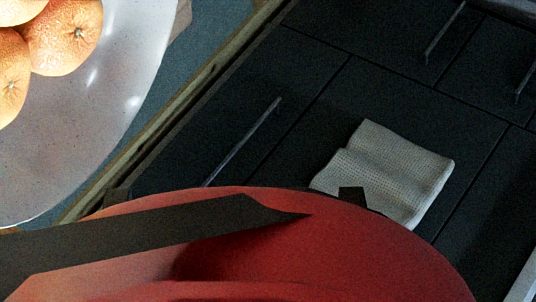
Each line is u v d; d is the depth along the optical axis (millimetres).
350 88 2430
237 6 2462
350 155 2236
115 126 699
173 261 137
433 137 2310
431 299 137
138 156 2374
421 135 2317
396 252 145
